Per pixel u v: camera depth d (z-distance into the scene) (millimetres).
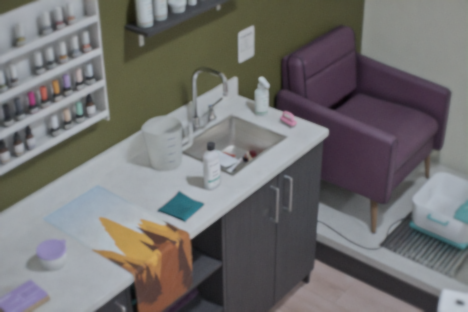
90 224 2614
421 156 3808
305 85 3636
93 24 2522
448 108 3797
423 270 3436
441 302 1755
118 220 2632
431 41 3965
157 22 2718
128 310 2477
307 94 3671
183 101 3144
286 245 3251
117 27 2680
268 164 2923
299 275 3475
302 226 3313
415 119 3761
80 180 2774
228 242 2843
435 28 3912
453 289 3317
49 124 2569
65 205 2712
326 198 3939
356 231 3699
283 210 3112
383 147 3368
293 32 3645
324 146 3605
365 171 3502
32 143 2476
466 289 3313
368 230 3703
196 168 2907
